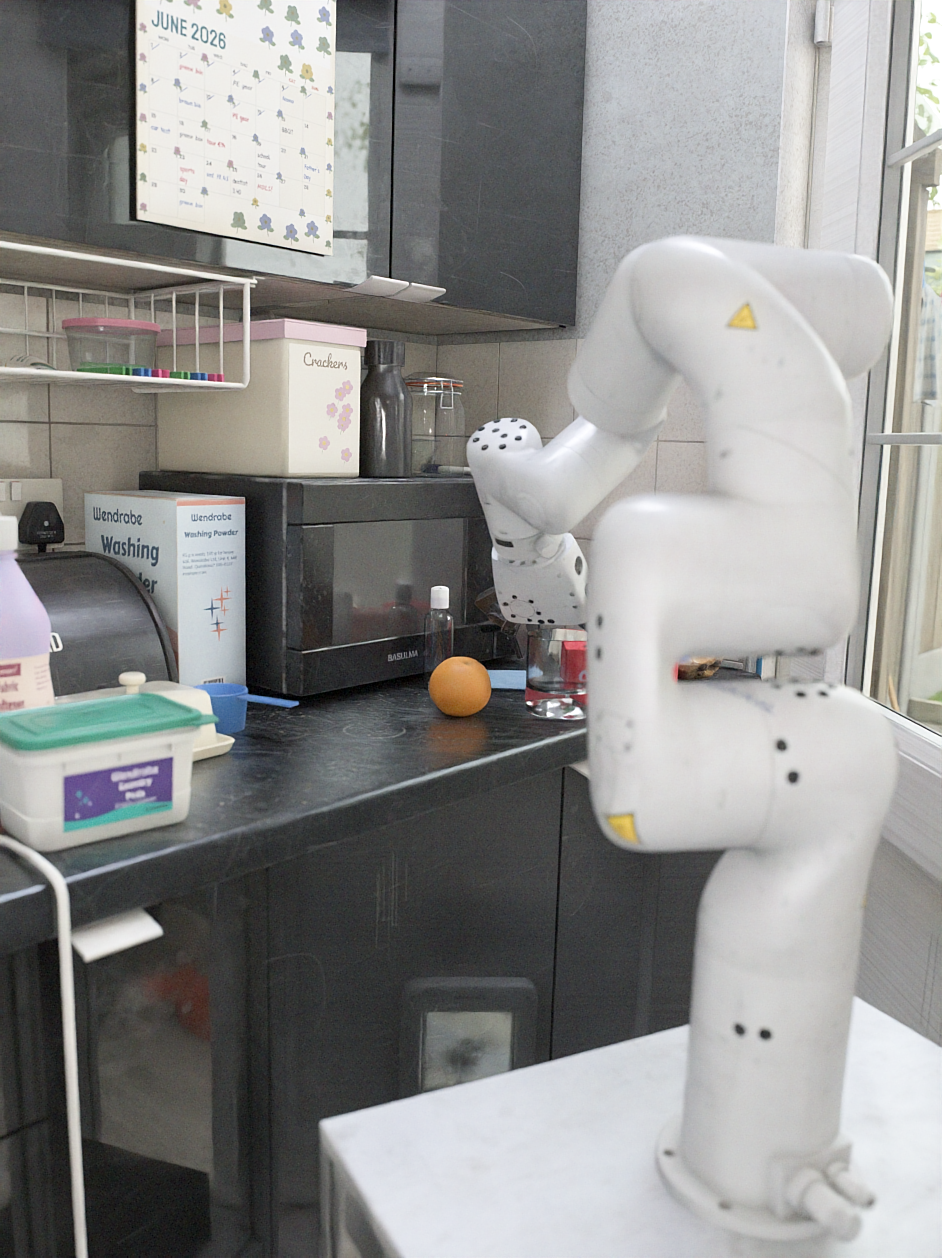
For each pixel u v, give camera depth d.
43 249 1.030
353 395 1.341
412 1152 0.688
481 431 1.082
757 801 0.582
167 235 1.126
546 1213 0.635
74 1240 0.818
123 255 1.112
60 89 1.018
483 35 1.440
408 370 1.836
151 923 0.805
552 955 1.265
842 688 0.625
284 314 1.605
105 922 0.793
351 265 1.320
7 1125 0.762
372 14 1.292
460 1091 0.756
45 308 1.345
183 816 0.877
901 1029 0.852
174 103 1.101
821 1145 0.630
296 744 1.117
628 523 0.599
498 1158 0.684
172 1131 0.875
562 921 1.272
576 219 1.642
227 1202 0.930
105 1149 0.828
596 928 1.331
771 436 0.612
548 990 1.268
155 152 1.093
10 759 0.788
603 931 1.345
